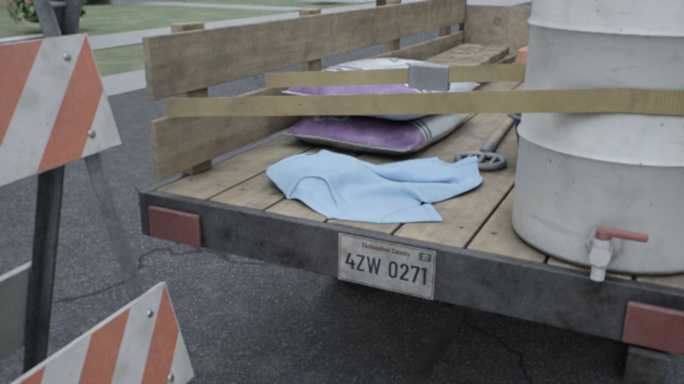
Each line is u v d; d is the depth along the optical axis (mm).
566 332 2162
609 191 1104
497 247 1257
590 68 1071
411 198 1484
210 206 1458
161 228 1523
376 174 1582
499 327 2187
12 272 1339
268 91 1871
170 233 1515
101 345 1140
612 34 1033
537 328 2183
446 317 2244
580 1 1060
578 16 1068
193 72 1563
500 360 2005
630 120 1060
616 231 1056
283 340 2096
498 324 2205
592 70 1070
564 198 1155
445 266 1254
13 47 1053
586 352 2051
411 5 2772
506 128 2067
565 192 1151
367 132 1815
